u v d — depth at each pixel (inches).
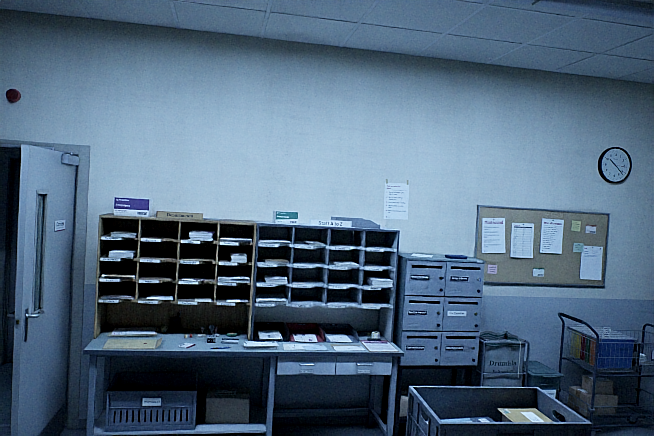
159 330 162.84
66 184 151.93
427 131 179.35
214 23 156.21
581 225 190.98
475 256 183.74
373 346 159.12
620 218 194.40
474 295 167.81
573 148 189.61
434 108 179.43
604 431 184.84
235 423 156.59
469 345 168.28
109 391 145.87
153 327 163.06
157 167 163.97
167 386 163.75
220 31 163.60
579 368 194.13
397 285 170.25
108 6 146.55
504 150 184.78
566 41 152.62
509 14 134.51
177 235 165.07
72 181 157.02
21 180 124.39
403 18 142.26
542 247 188.04
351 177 175.28
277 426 173.54
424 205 180.34
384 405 177.33
